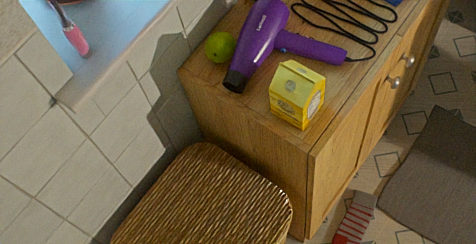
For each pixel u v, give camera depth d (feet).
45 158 3.165
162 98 3.965
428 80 6.669
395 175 6.156
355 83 3.720
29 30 2.535
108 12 3.138
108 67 2.979
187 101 4.339
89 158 3.566
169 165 4.408
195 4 3.655
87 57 3.014
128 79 3.456
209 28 3.999
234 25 4.031
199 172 4.355
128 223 4.224
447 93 6.567
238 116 3.827
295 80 3.285
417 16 3.915
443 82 6.637
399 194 6.055
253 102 3.734
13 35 2.470
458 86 6.594
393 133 6.411
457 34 6.913
